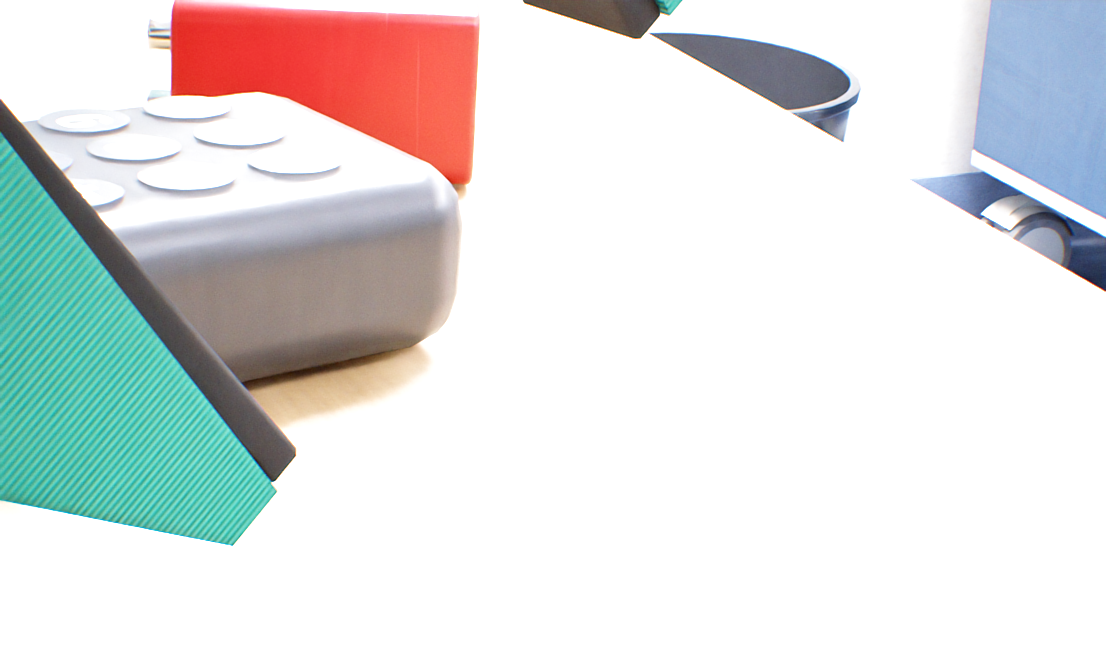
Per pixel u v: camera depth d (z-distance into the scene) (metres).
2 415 0.085
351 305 0.268
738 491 0.252
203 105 0.289
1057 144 2.345
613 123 0.380
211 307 0.256
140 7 0.434
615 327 0.295
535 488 0.250
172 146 0.272
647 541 0.240
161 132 0.278
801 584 0.233
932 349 0.295
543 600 0.227
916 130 2.514
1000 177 2.443
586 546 0.238
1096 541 0.246
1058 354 0.296
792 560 0.238
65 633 0.214
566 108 0.386
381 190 0.270
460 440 0.260
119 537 0.233
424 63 0.333
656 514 0.246
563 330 0.293
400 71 0.333
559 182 0.349
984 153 2.465
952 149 2.544
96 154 0.267
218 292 0.256
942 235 0.337
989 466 0.262
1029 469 0.262
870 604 0.230
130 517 0.093
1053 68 2.337
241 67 0.331
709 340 0.293
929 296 0.313
